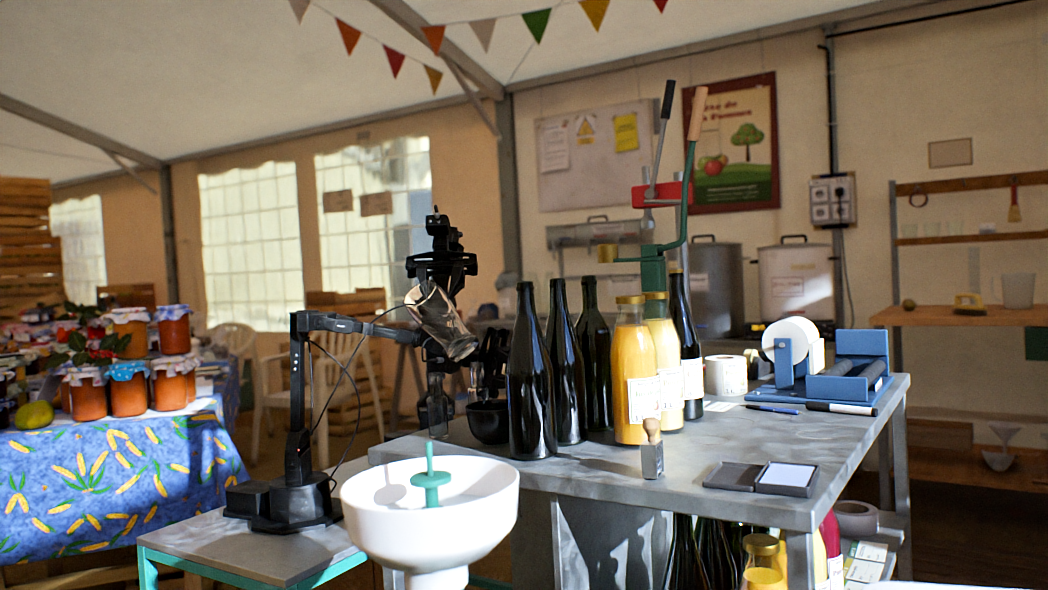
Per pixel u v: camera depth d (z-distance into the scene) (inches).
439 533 31.81
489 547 33.74
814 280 130.19
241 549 55.22
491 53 172.16
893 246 133.93
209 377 104.57
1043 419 128.01
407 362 211.83
